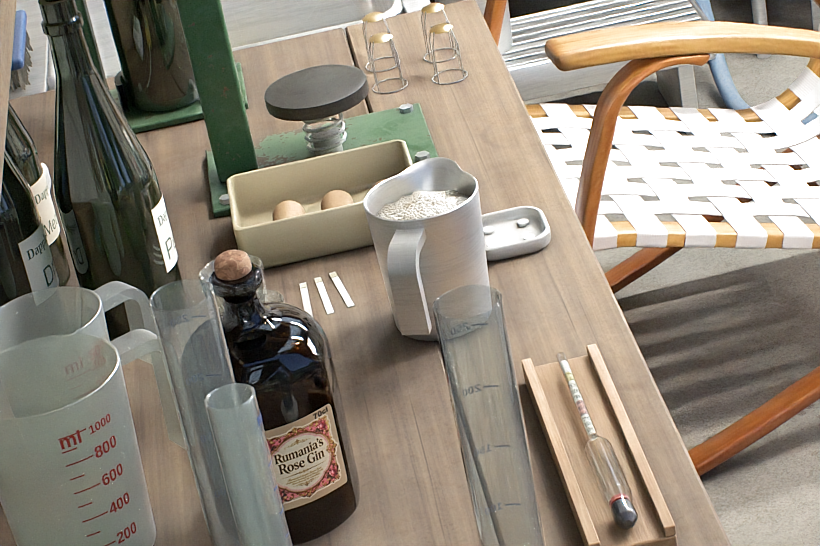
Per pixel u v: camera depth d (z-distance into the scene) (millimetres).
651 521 1509
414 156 2109
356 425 1712
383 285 1907
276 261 1969
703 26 2879
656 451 1605
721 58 4262
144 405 1800
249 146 2117
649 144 3315
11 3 1347
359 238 1969
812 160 3309
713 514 1524
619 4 4234
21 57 2514
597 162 2889
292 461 1542
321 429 1546
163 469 1707
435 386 1742
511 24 4245
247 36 2965
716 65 4254
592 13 4220
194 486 1677
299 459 1544
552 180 2028
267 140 2205
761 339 3469
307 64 2385
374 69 2266
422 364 1776
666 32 2854
